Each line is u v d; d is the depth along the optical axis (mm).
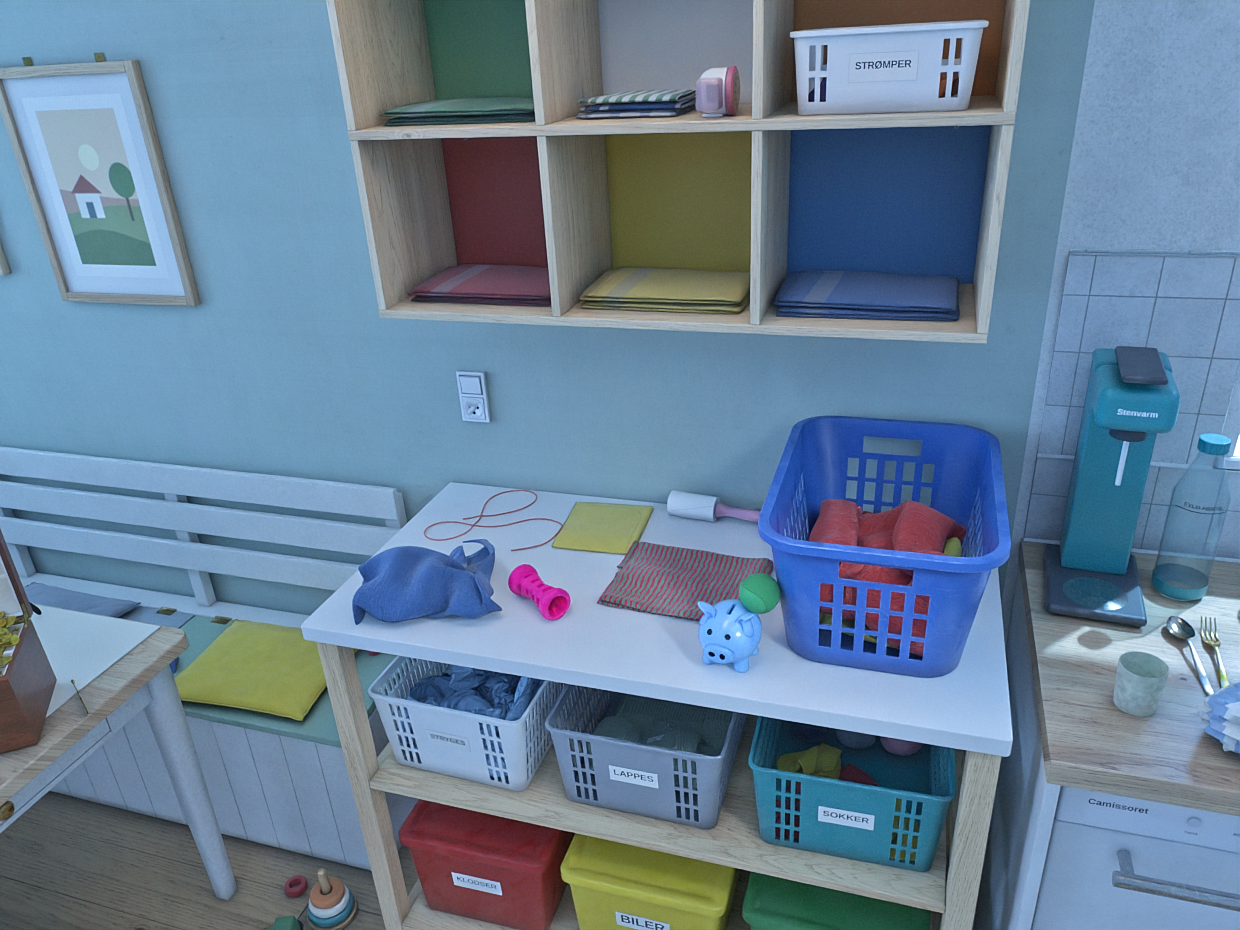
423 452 2133
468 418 2038
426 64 1701
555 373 1935
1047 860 1383
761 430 1846
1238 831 1257
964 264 1582
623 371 1884
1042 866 1357
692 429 1893
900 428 1707
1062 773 1252
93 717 1710
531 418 2002
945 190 1540
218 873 2163
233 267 2072
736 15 1523
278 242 2006
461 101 1599
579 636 1566
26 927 2168
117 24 1896
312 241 1978
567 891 2044
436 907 2009
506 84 1690
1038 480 1708
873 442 1785
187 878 2270
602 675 1469
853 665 1444
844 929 1659
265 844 2335
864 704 1373
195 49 1866
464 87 1717
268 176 1942
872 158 1554
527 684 1791
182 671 2247
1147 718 1314
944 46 1451
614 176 1703
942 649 1379
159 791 2379
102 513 2483
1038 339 1609
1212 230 1457
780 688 1416
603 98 1447
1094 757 1252
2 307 2347
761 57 1277
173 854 2340
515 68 1673
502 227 1816
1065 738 1287
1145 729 1294
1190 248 1478
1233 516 1628
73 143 2044
